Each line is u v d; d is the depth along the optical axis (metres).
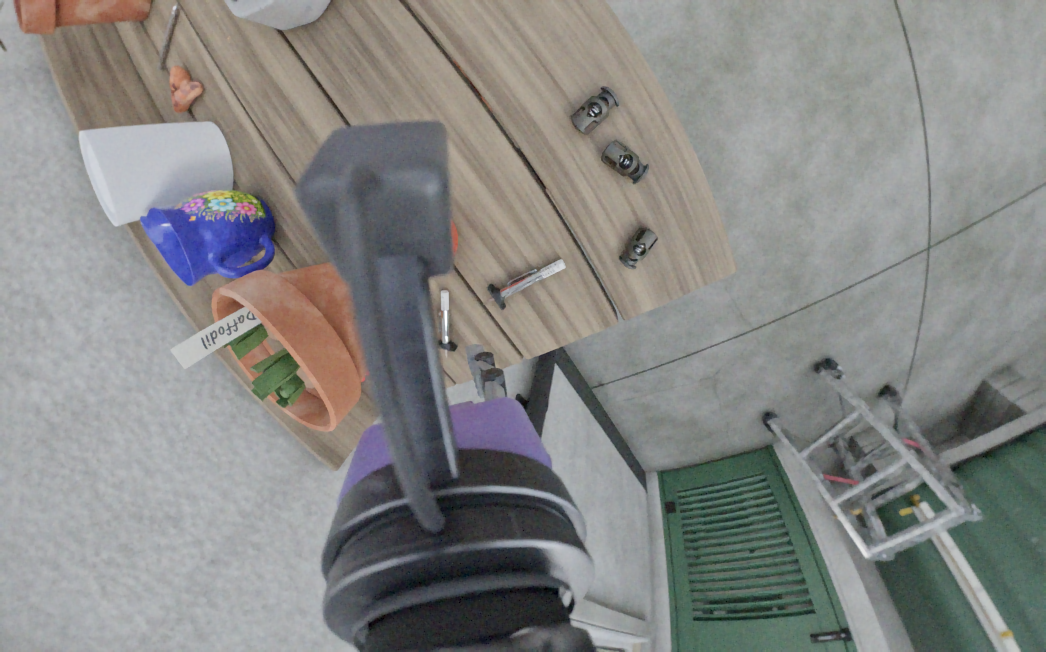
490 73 0.154
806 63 0.465
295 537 0.258
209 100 0.214
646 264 0.193
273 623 0.183
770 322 0.921
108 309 0.177
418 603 0.060
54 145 0.128
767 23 0.453
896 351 0.730
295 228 0.278
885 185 0.514
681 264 0.184
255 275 0.158
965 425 0.648
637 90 0.136
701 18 0.515
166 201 0.199
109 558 0.102
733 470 1.279
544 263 0.218
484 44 0.144
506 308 0.252
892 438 0.535
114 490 0.132
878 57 0.353
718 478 1.306
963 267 0.457
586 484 0.936
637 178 0.158
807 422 1.081
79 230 0.158
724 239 0.165
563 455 0.892
